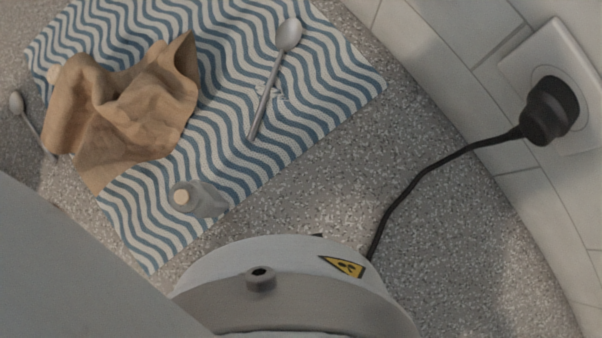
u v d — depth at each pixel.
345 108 0.392
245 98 0.391
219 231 0.380
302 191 0.384
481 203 0.384
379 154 0.388
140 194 0.382
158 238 0.378
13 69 0.399
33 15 0.407
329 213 0.382
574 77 0.175
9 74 0.398
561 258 0.337
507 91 0.266
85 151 0.343
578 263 0.305
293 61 0.397
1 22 0.408
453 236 0.380
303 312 0.066
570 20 0.157
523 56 0.209
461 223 0.382
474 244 0.380
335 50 0.398
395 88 0.395
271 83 0.385
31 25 0.406
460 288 0.375
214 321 0.064
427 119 0.392
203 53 0.397
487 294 0.374
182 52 0.364
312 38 0.399
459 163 0.388
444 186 0.386
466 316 0.371
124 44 0.399
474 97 0.316
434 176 0.386
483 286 0.375
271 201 0.383
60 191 0.383
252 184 0.384
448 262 0.378
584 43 0.158
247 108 0.391
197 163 0.386
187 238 0.378
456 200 0.384
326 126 0.390
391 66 0.398
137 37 0.400
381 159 0.388
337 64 0.397
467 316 0.371
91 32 0.401
